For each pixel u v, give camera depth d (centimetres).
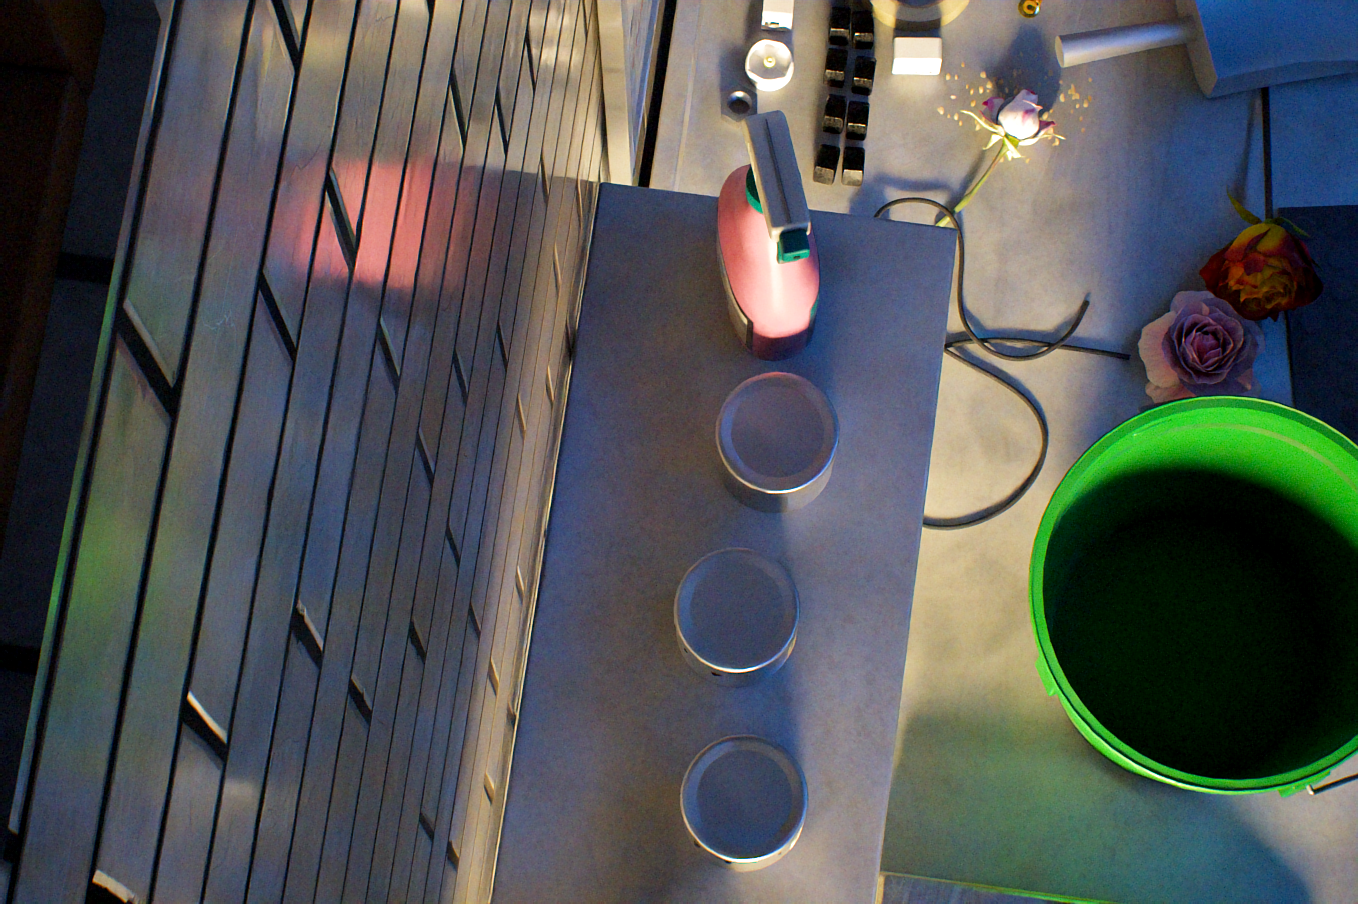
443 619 159.0
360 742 132.2
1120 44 274.5
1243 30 280.7
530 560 209.0
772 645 207.3
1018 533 269.0
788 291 207.4
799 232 193.8
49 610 72.2
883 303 220.4
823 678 213.5
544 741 212.5
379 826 143.0
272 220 94.9
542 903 209.7
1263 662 265.6
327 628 118.0
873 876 210.0
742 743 205.6
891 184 277.2
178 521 86.3
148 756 86.3
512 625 201.5
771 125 195.7
